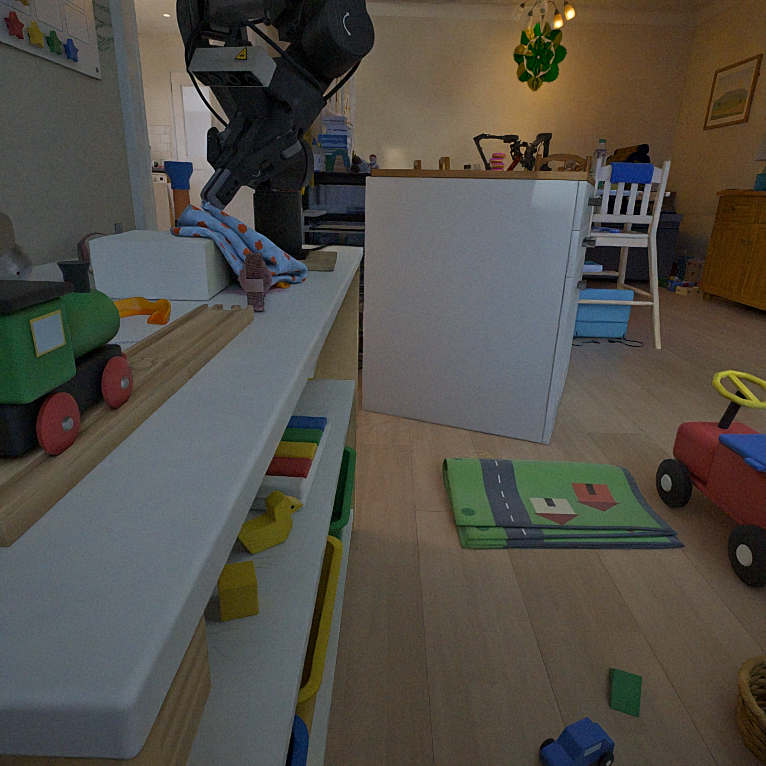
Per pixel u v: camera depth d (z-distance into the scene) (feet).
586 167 12.325
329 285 1.936
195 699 1.201
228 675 1.368
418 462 4.967
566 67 17.086
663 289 15.161
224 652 1.435
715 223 13.063
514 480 4.448
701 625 3.164
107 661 0.386
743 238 12.009
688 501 4.205
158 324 1.319
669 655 2.948
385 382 5.880
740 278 12.064
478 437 5.520
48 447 0.585
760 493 3.530
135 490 0.602
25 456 0.588
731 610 3.289
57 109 2.415
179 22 2.581
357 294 3.346
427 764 2.343
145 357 0.937
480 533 3.849
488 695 2.676
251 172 1.789
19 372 0.532
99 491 0.598
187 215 1.697
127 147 3.049
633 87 17.243
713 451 4.021
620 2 15.749
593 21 16.643
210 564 0.517
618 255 15.600
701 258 15.600
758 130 13.652
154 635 0.410
